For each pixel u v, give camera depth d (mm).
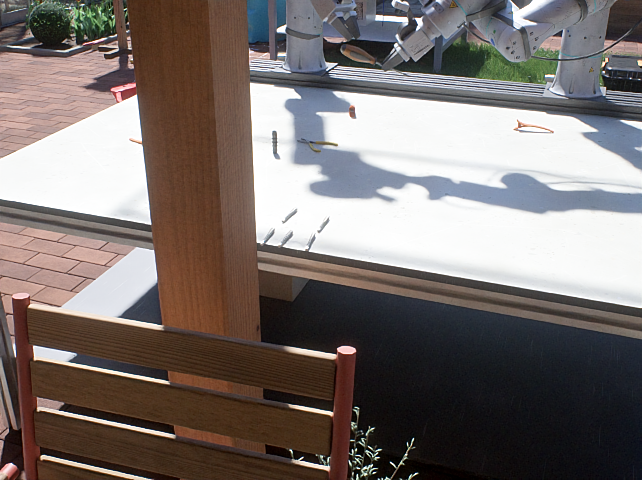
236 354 955
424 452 1671
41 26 6267
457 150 1966
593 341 2062
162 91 989
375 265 1411
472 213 1608
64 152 1951
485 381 1902
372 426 1749
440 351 2020
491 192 1712
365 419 1771
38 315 1026
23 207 1666
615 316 1297
